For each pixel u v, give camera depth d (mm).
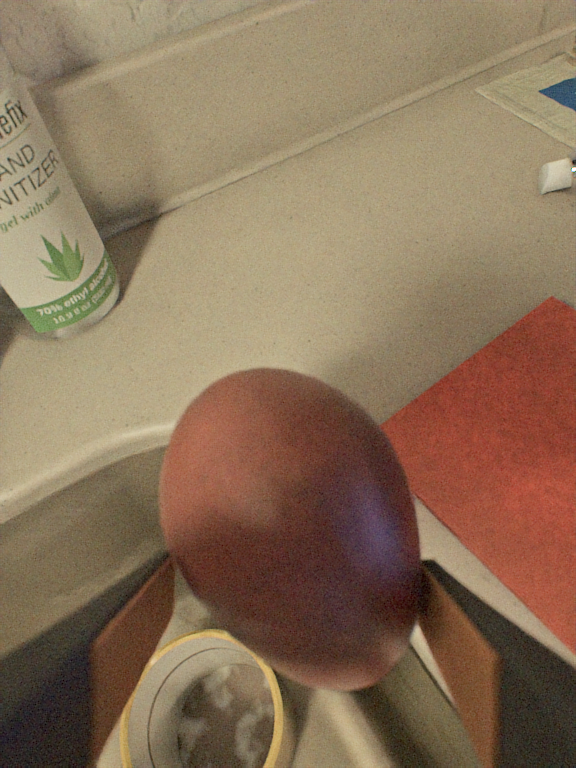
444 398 233
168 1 285
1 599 279
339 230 315
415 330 263
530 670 74
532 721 68
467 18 375
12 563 263
